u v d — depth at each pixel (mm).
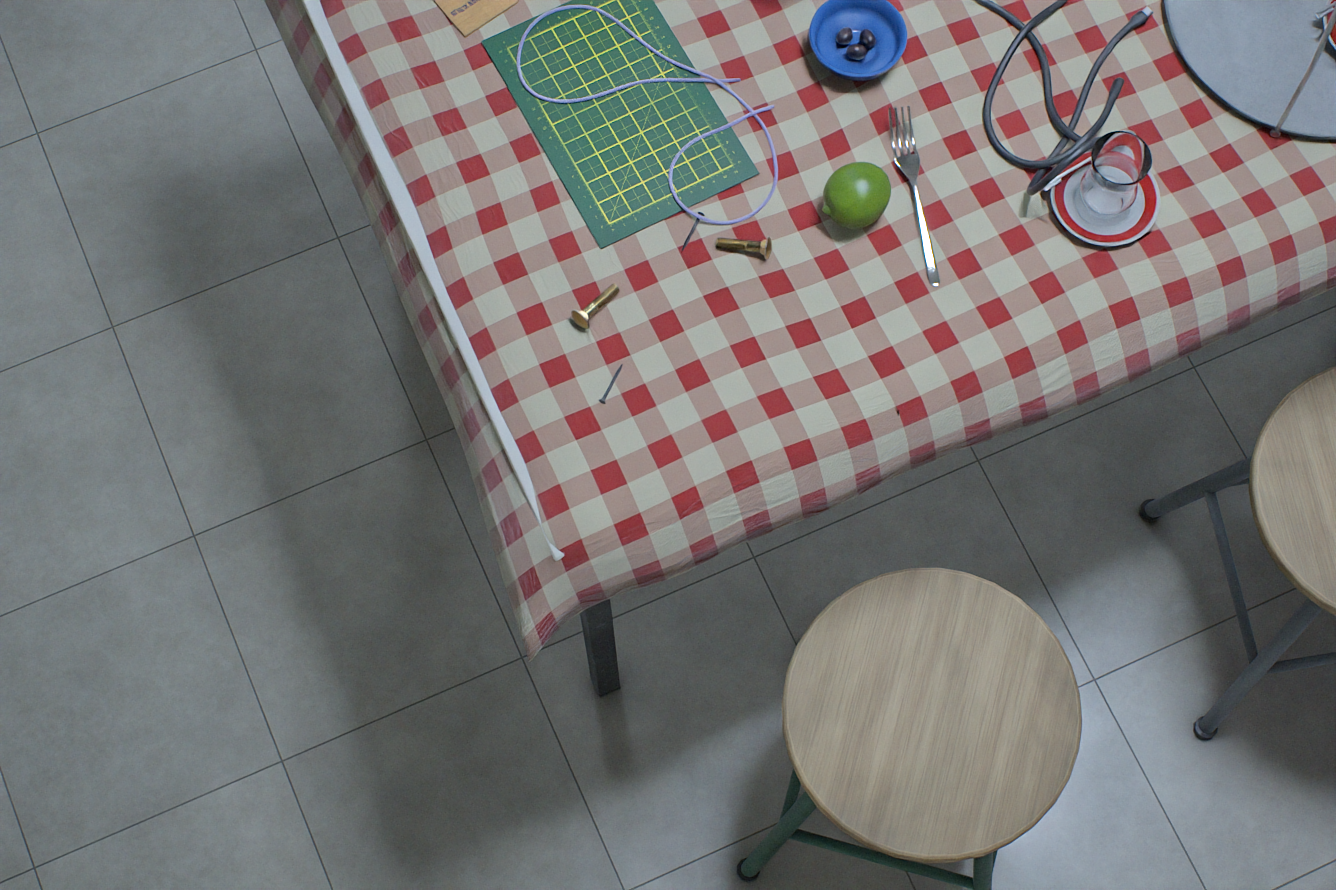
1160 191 2110
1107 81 2155
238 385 2834
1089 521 2769
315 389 2832
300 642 2711
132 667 2699
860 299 2069
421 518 2769
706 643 2712
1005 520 2770
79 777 2650
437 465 2795
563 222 2098
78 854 2617
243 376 2838
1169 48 2168
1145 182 2100
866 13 2164
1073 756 2208
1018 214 2102
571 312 2049
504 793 2644
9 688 2690
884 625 2256
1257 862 2616
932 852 2172
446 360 2080
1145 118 2140
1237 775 2654
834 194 2053
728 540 2024
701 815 2635
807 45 2168
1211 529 2766
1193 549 2756
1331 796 2644
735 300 2069
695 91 2146
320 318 2868
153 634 2714
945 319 2058
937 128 2135
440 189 2103
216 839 2624
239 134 2965
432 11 2180
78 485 2784
